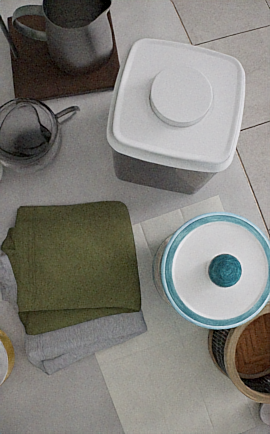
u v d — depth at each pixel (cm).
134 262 59.9
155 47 47.2
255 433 60.7
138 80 46.7
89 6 61.6
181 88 45.1
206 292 46.2
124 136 46.0
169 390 61.3
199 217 47.1
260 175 143.0
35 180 64.9
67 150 65.5
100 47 60.1
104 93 66.6
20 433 60.4
